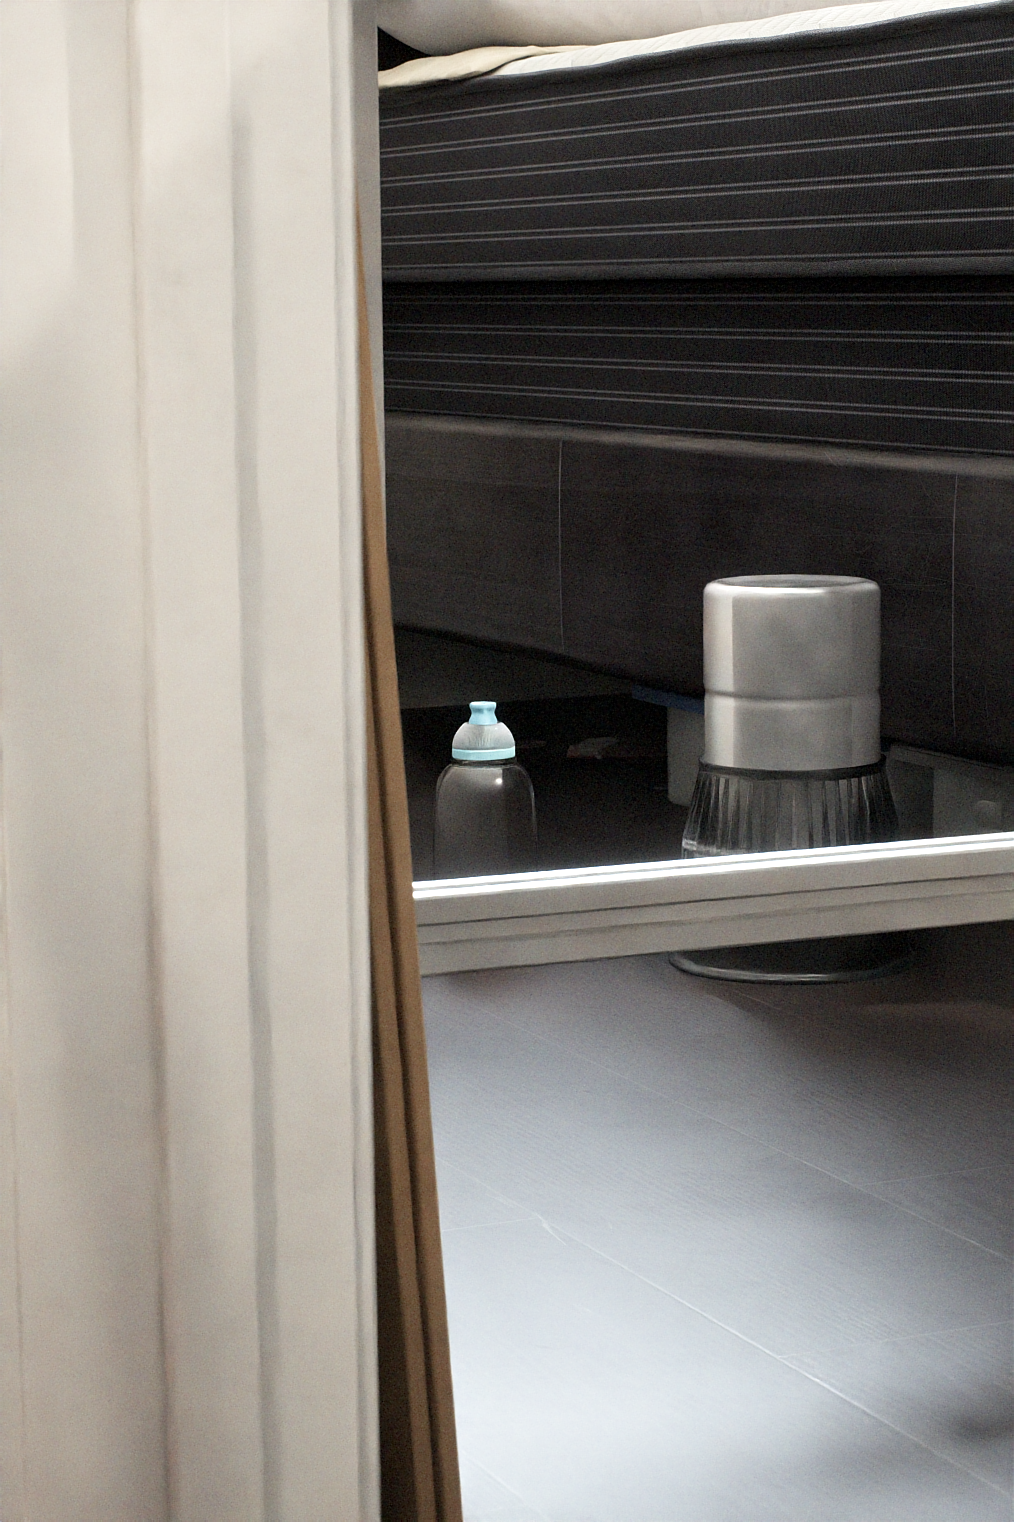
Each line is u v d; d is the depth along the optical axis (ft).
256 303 3.723
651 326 10.528
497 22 11.445
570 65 10.601
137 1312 3.812
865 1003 7.991
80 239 3.633
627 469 10.378
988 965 8.413
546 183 10.671
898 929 5.794
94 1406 3.805
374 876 4.107
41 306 3.625
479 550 11.409
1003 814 9.046
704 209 9.709
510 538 11.176
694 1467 4.885
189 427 3.672
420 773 11.835
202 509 3.689
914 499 8.883
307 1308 3.898
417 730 12.973
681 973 8.365
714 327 10.154
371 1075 3.925
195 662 3.707
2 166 3.589
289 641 3.788
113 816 3.729
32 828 3.692
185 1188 3.779
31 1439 3.779
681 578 10.095
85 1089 3.754
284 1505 3.916
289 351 3.746
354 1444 3.944
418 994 4.132
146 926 3.760
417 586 11.917
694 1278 5.809
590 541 10.634
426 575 11.835
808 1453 4.937
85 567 3.681
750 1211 6.222
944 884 5.851
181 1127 3.768
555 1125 6.875
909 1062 7.385
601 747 11.965
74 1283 3.777
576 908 5.555
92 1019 3.748
